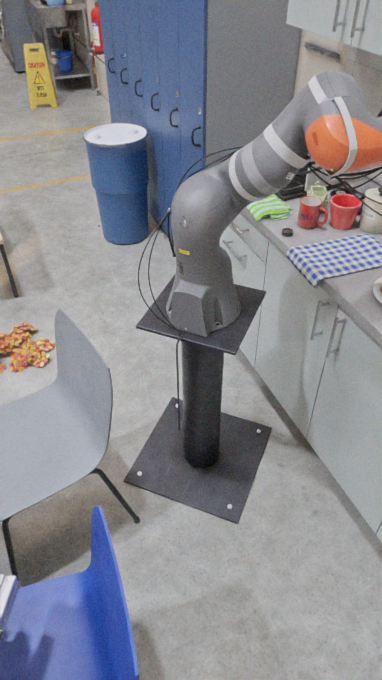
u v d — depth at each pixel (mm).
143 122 3232
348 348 1611
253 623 1660
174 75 2560
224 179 1309
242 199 1306
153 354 2632
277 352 2100
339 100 1010
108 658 1163
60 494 2021
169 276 3168
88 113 5532
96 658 1190
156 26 2608
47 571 1791
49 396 1820
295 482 2057
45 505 1984
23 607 1286
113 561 1020
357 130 1009
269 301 2044
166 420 2286
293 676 1548
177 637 1630
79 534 1894
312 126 1043
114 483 2057
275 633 1638
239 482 2044
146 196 3345
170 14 2408
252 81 2362
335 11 1563
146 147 3162
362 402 1619
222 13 2123
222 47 2211
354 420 1691
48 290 3062
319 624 1657
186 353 1690
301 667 1565
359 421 1664
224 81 2309
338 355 1676
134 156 3056
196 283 1456
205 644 1615
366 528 1907
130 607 1699
